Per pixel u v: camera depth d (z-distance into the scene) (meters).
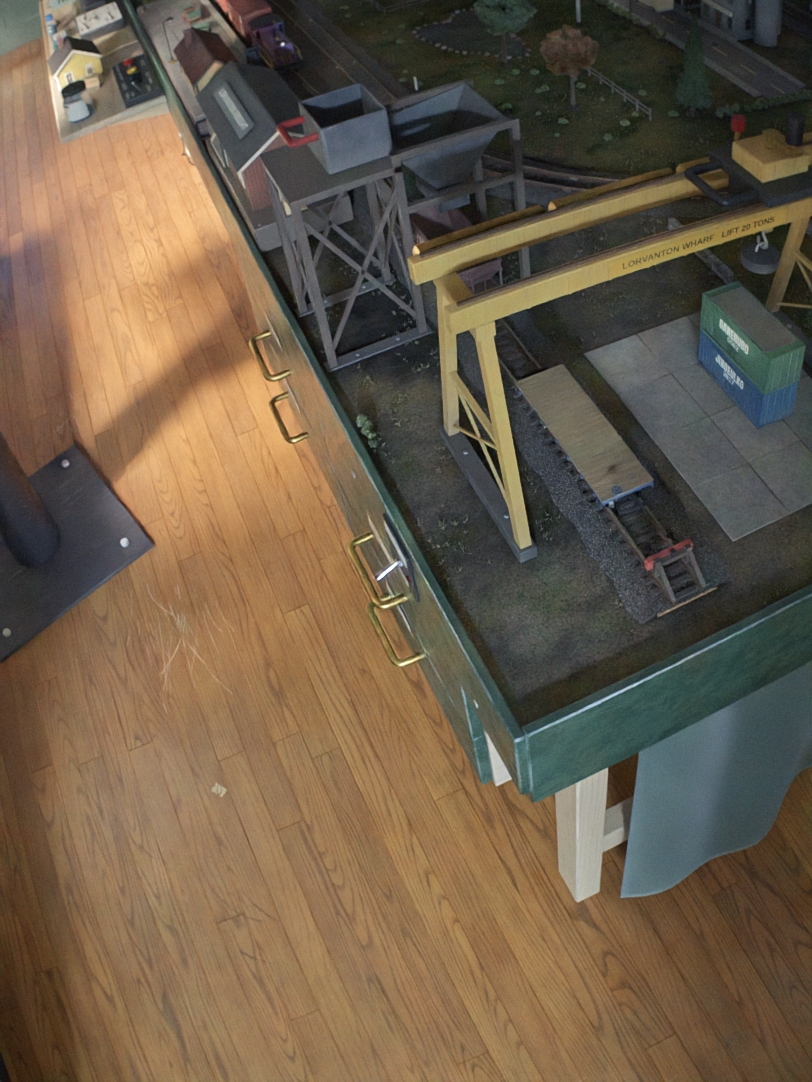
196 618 2.065
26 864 1.744
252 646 2.014
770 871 1.653
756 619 0.962
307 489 2.248
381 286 1.175
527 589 1.018
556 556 1.039
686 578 1.002
